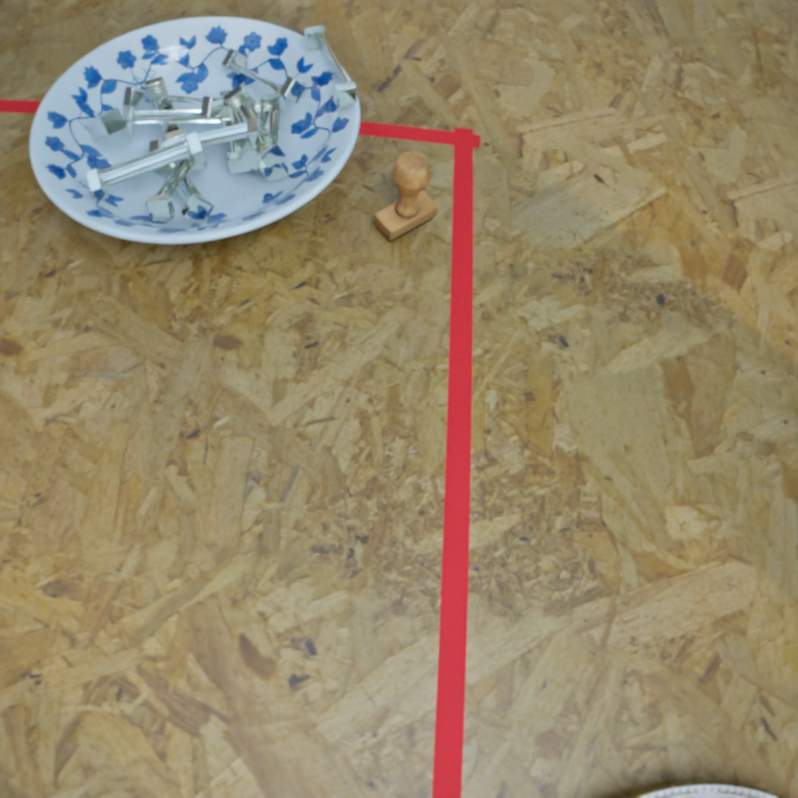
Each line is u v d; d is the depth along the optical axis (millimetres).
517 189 542
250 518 404
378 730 355
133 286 471
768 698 376
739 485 440
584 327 486
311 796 337
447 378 458
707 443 452
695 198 558
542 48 634
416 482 423
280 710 356
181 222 468
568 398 459
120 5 619
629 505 427
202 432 426
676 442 450
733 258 531
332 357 458
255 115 485
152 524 396
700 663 384
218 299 471
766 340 497
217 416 432
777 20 713
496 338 476
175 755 339
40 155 450
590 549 412
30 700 344
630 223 537
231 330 461
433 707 363
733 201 562
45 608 367
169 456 417
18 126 535
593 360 474
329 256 496
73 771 330
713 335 494
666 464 442
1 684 345
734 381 477
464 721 361
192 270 481
